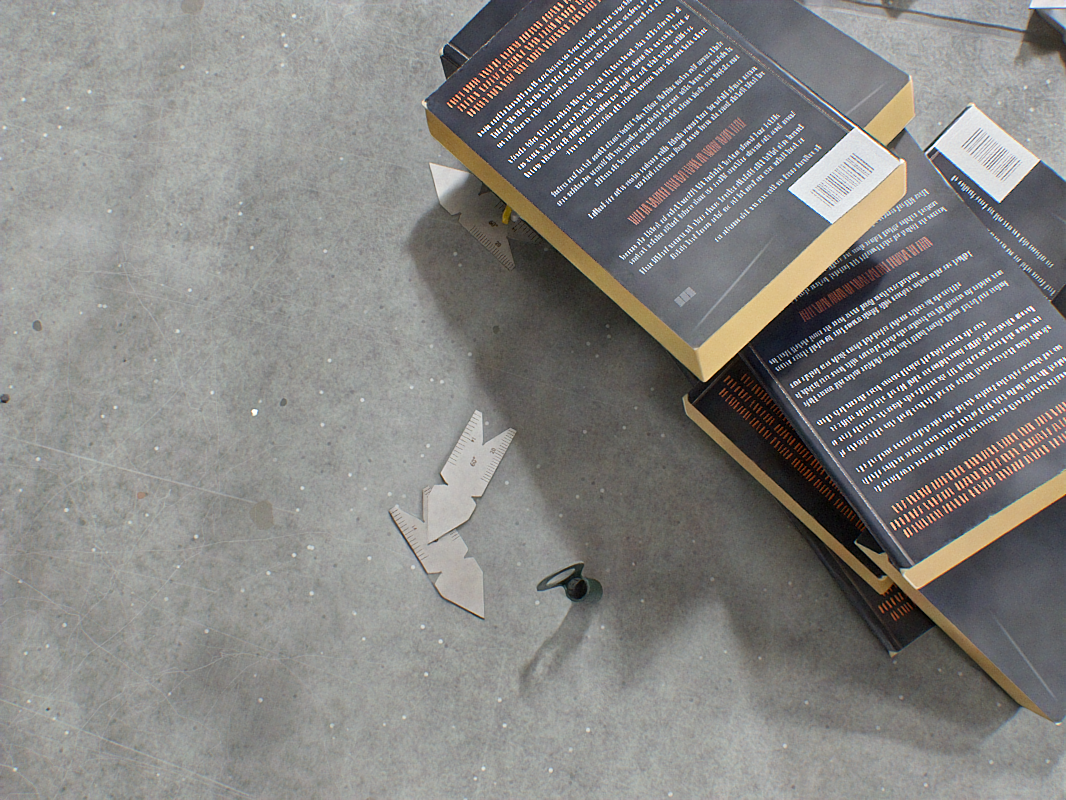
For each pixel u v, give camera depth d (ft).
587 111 2.922
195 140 3.170
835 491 2.898
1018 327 2.773
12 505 3.044
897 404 2.764
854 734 2.956
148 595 3.011
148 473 3.053
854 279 2.866
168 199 3.149
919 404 2.756
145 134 3.173
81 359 3.093
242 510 3.039
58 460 3.058
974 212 2.987
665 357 3.085
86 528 3.035
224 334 3.100
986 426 2.719
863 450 2.746
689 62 2.908
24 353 3.096
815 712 2.963
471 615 3.000
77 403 3.078
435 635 2.994
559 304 3.105
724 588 3.005
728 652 2.984
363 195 3.147
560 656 2.985
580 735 2.959
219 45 3.205
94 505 3.042
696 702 2.968
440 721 2.966
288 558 3.022
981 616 2.838
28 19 3.218
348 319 3.103
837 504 2.894
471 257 3.123
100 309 3.110
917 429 2.741
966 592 2.827
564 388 3.076
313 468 3.052
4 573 3.021
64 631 3.001
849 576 2.938
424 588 3.010
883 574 2.872
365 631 2.996
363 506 3.038
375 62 3.196
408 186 3.150
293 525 3.033
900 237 2.879
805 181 2.775
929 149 3.009
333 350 3.092
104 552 3.026
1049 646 2.876
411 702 2.972
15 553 3.027
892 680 2.973
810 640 2.987
